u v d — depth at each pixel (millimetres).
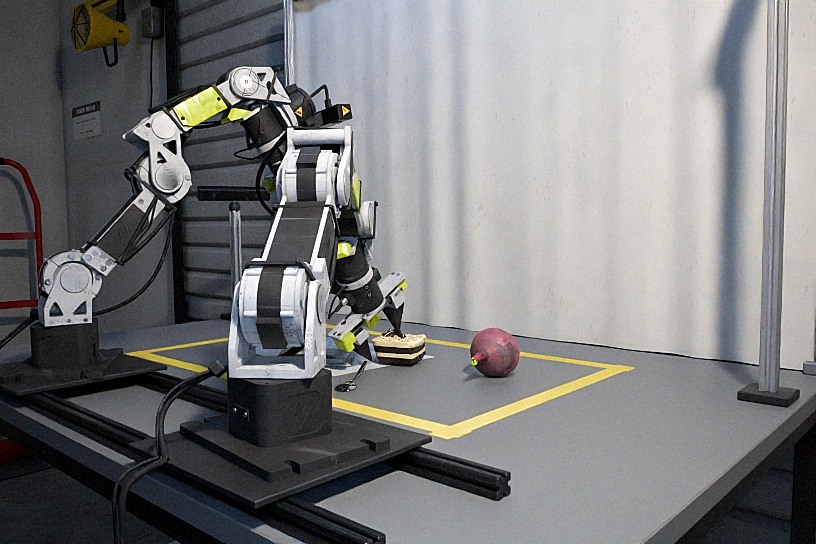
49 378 908
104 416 762
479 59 1401
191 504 584
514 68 1348
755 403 859
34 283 3142
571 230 1289
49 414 824
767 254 859
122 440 693
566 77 1275
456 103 1449
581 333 1290
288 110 1132
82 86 3039
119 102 2811
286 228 728
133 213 1006
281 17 1986
